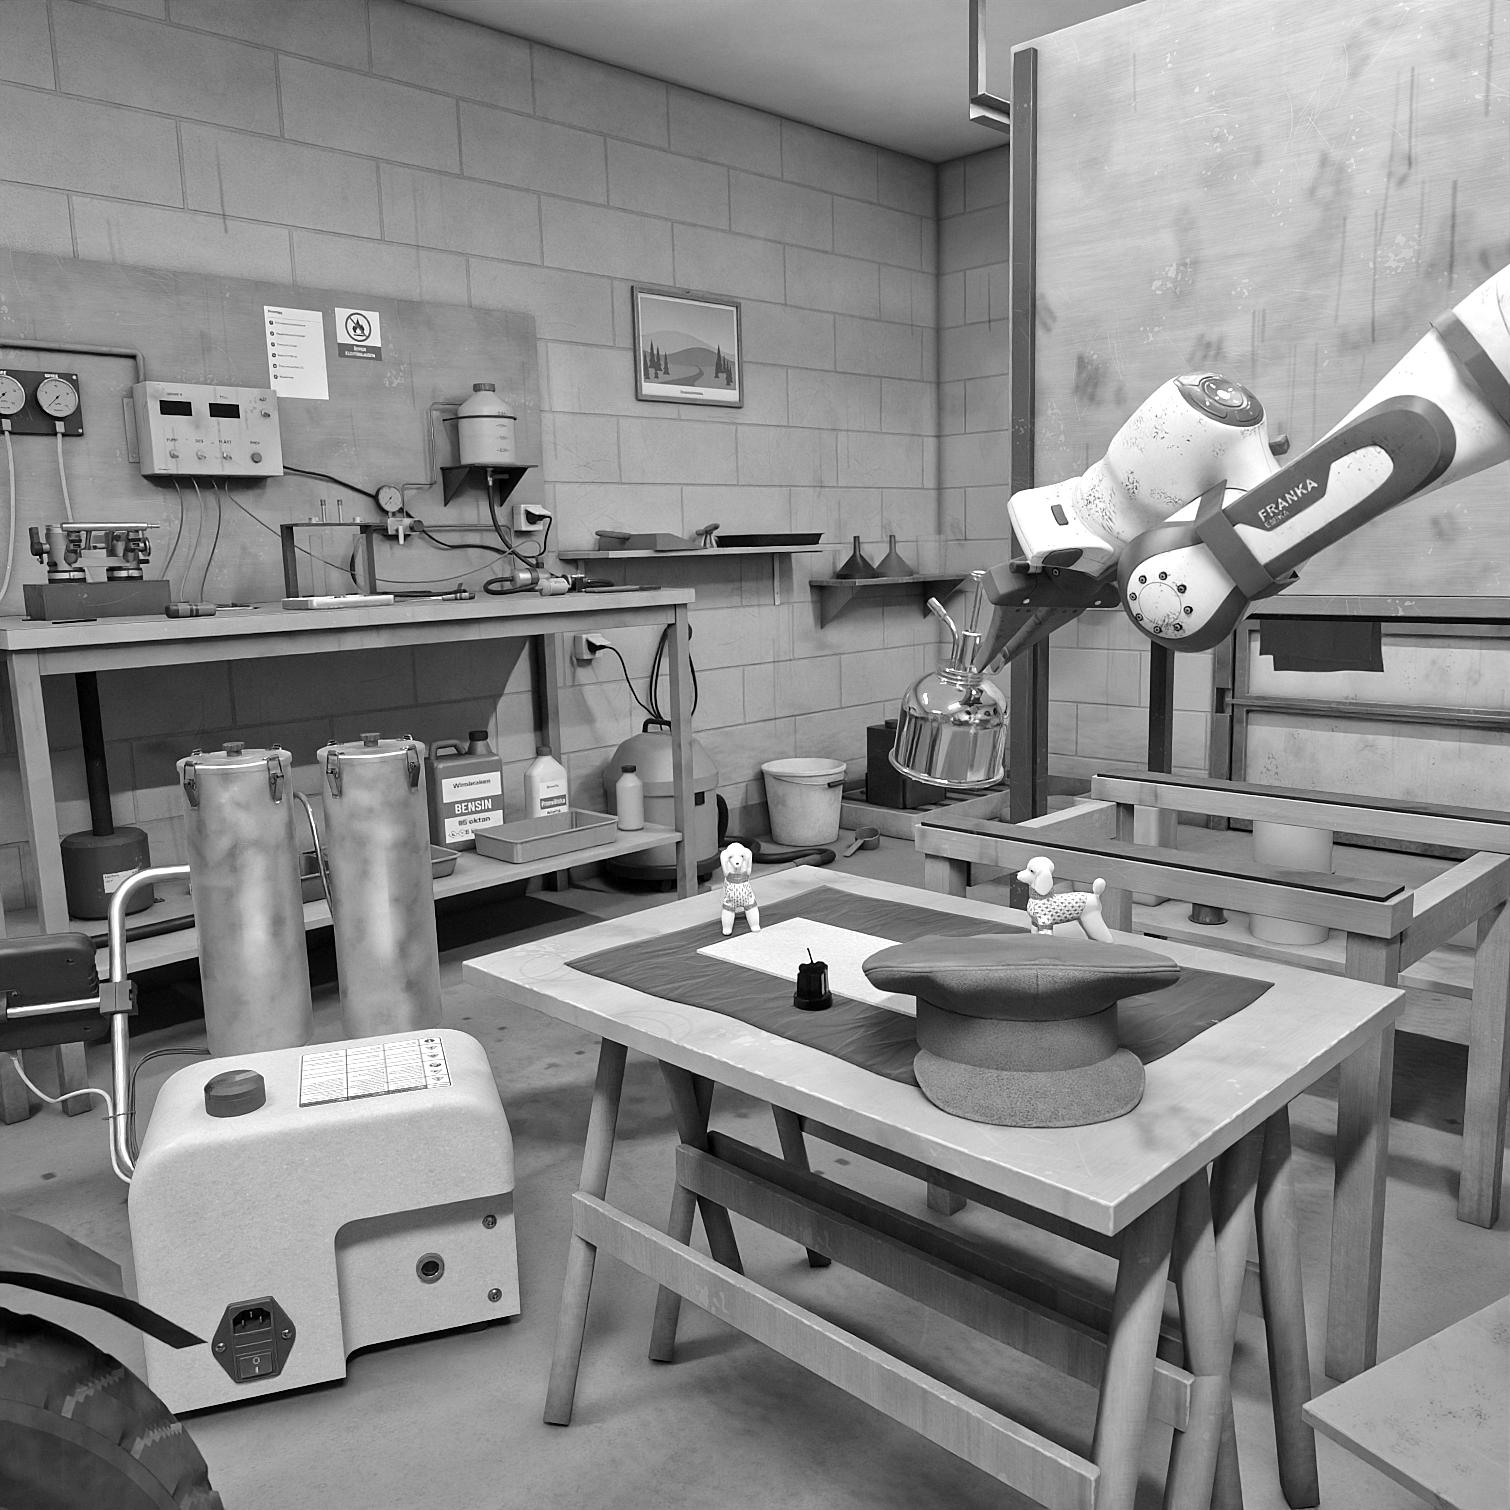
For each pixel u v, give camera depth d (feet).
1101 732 15.398
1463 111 6.177
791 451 14.608
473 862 10.364
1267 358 6.984
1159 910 8.295
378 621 8.876
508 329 11.758
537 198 11.921
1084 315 7.706
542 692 12.394
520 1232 6.358
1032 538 3.467
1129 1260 3.410
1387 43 6.367
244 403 9.853
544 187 11.962
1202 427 3.150
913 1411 3.783
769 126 13.887
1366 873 12.519
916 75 12.879
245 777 6.030
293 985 6.307
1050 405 7.948
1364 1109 4.861
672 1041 3.890
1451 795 12.868
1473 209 6.203
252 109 10.022
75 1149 7.392
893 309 15.615
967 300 15.894
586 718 12.909
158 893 9.671
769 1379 5.187
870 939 4.773
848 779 15.871
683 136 13.066
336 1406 5.096
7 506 9.032
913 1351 5.340
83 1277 2.705
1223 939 7.696
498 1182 5.216
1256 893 5.000
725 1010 4.111
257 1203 4.928
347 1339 5.269
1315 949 7.441
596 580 11.006
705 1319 5.601
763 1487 4.594
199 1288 4.907
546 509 12.326
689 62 12.365
